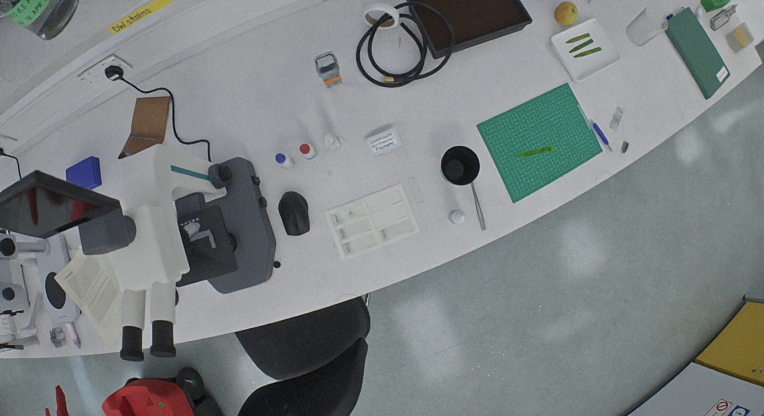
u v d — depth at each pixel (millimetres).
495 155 779
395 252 726
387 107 819
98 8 304
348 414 539
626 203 1588
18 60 293
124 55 729
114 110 835
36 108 683
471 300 1489
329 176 776
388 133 781
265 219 716
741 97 1749
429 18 842
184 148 799
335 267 718
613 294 1450
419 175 773
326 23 888
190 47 838
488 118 807
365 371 1396
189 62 869
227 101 832
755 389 665
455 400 1336
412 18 821
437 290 1508
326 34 879
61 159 794
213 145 800
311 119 815
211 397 1329
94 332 647
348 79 841
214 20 789
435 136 798
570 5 824
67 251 713
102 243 311
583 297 1460
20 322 625
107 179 776
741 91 1763
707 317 1336
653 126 791
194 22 760
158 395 1020
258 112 822
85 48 304
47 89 621
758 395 619
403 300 1499
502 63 847
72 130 820
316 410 569
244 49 873
